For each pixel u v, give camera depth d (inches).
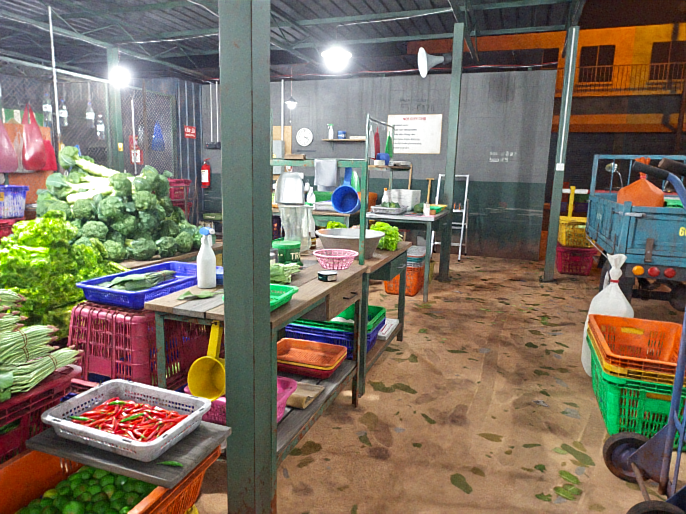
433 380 111.69
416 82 278.70
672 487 67.05
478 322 156.14
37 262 79.80
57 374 52.51
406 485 73.88
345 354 93.72
